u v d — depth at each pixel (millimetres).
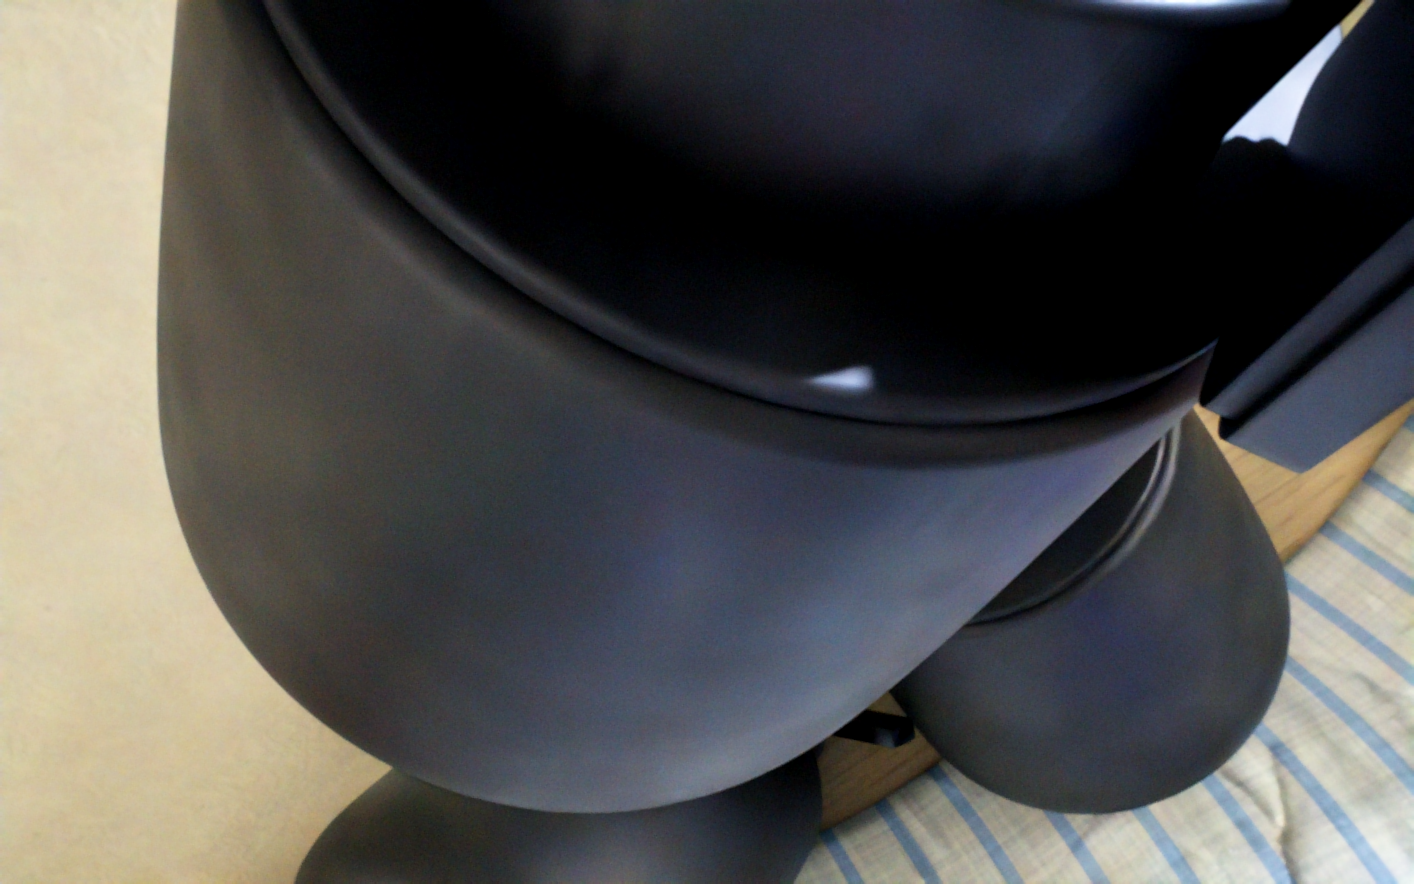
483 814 289
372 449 98
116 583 337
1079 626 271
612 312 78
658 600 101
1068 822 353
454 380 86
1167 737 305
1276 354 77
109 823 394
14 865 391
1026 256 88
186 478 136
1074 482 96
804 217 81
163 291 124
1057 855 350
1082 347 86
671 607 102
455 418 89
